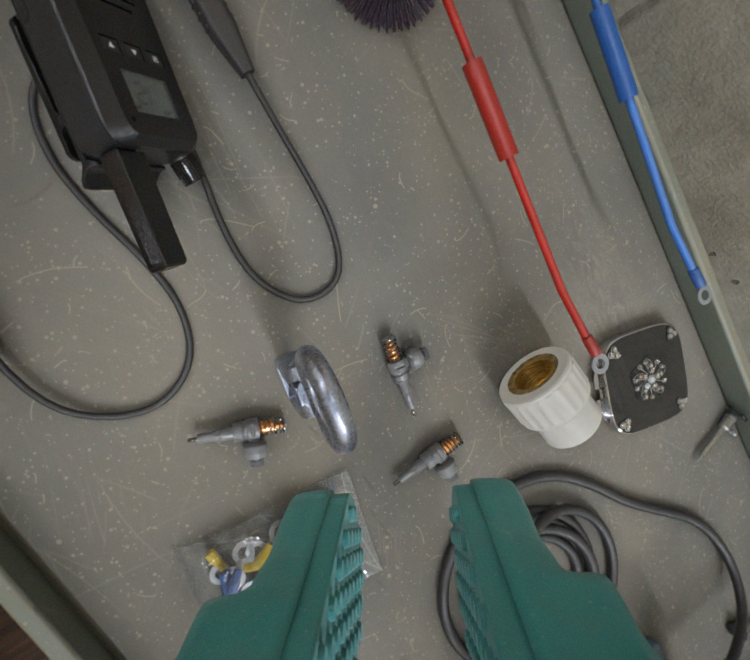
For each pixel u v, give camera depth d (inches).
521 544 2.64
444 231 11.92
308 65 10.68
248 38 10.27
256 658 1.99
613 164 13.32
